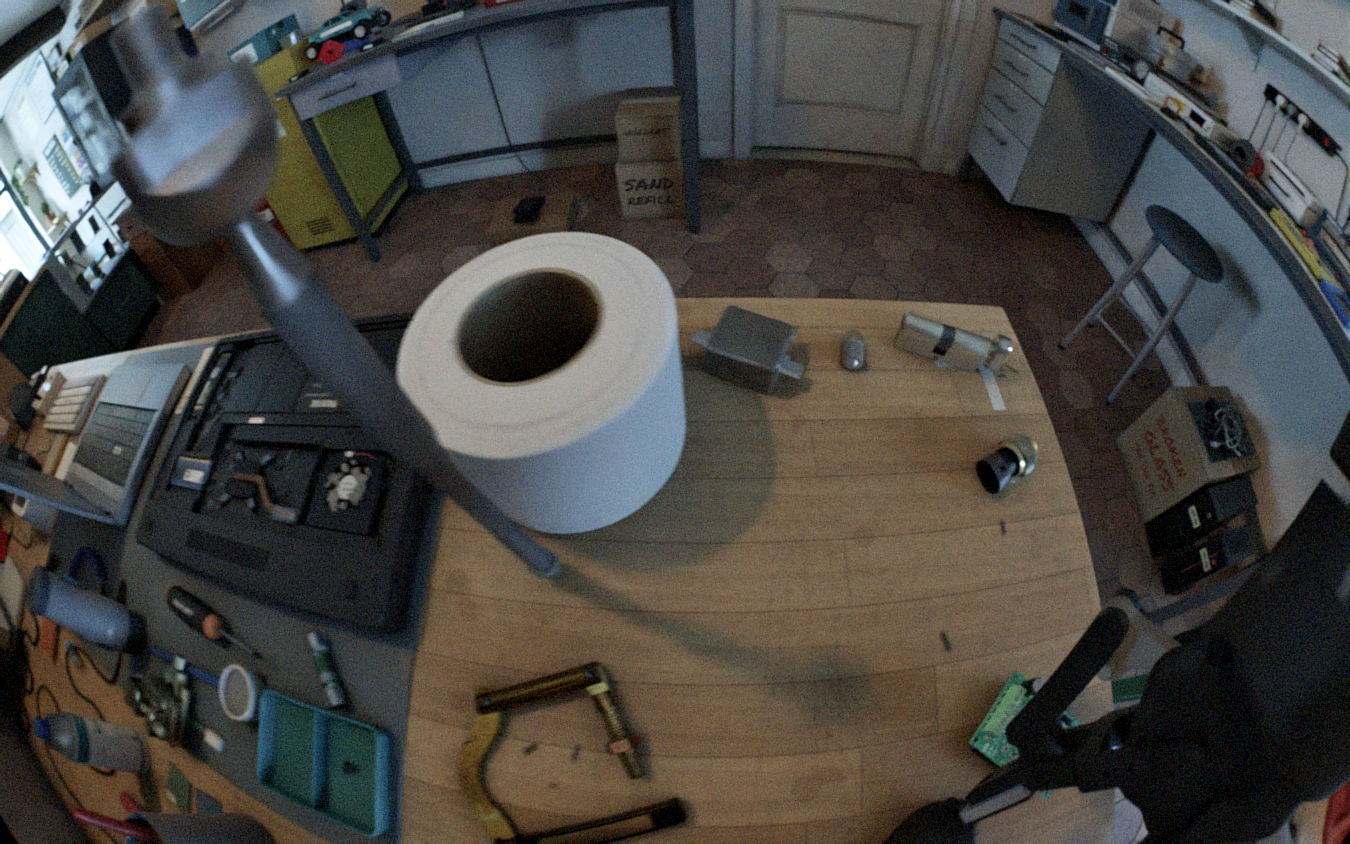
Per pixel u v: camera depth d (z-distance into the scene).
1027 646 0.218
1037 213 1.790
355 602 0.229
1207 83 0.722
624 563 0.273
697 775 0.201
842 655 0.234
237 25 1.128
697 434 0.320
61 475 0.306
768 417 0.325
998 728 0.173
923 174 1.940
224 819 0.123
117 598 0.217
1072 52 0.909
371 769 0.189
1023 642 0.220
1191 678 0.058
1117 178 1.302
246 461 0.293
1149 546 0.908
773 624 0.248
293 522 0.261
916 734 0.201
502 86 1.700
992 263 1.576
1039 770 0.092
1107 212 1.448
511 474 0.212
